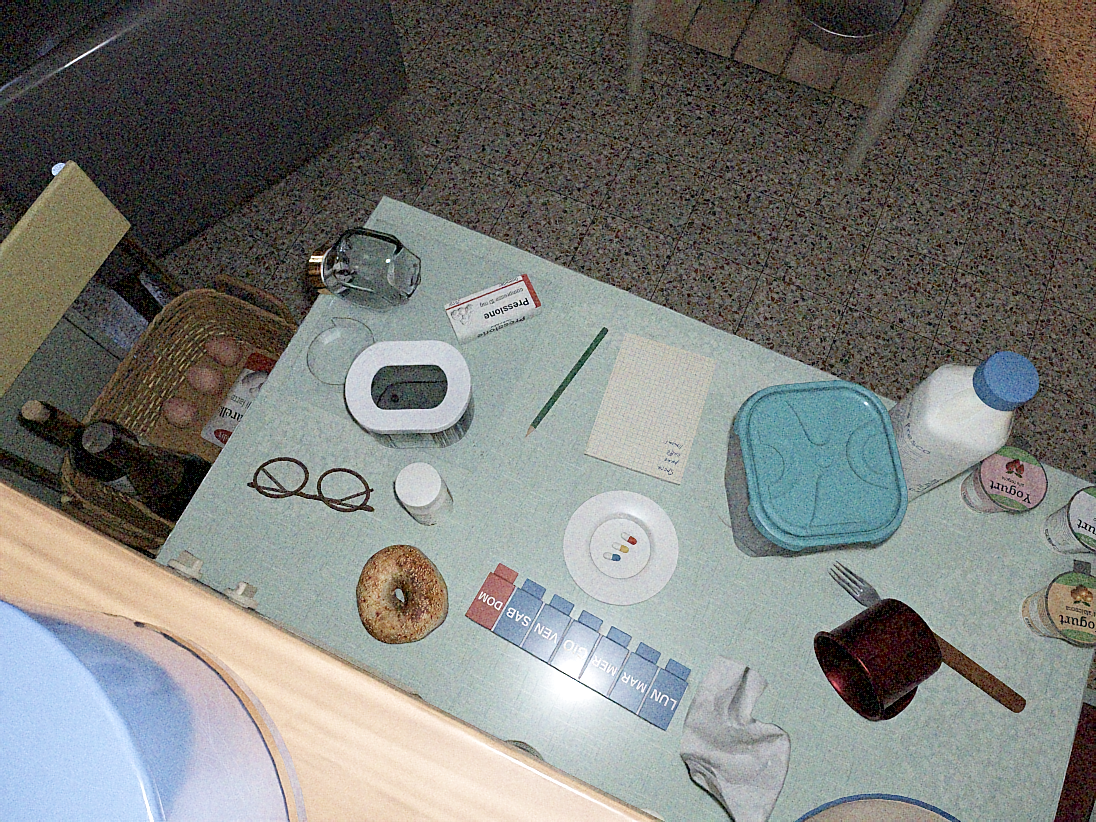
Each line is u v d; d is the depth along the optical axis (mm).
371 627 752
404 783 242
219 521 820
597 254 1791
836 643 758
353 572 801
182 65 1196
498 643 776
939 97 1933
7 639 166
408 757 244
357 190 1858
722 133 1901
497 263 919
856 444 658
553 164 1876
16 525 271
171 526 1116
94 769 157
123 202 1313
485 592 764
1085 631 706
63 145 1163
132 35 1112
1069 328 1717
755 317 1734
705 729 729
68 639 175
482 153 1889
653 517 802
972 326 1721
